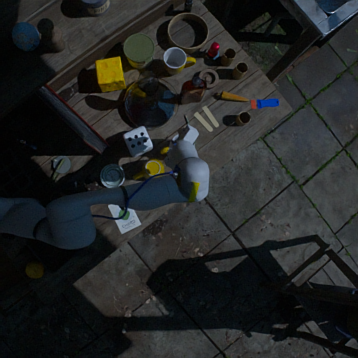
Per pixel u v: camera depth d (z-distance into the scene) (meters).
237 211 2.032
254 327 1.986
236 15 2.126
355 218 2.066
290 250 2.034
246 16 2.128
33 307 1.914
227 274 2.000
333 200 2.074
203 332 1.971
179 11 1.268
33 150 1.196
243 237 2.022
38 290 1.161
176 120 1.236
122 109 1.227
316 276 1.699
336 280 1.704
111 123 1.221
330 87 2.124
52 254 1.134
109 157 1.212
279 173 2.064
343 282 1.706
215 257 2.003
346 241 2.062
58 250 1.136
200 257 1.999
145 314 1.953
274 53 2.091
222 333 1.972
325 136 2.101
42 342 1.902
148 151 1.223
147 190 0.684
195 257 1.997
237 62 1.268
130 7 0.823
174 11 1.267
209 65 1.260
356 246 2.064
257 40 2.089
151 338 1.945
